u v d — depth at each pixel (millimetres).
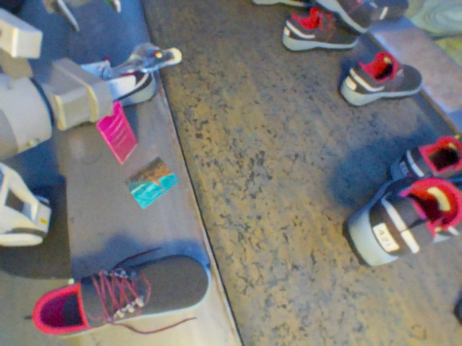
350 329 454
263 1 948
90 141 649
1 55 225
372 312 467
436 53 877
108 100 311
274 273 506
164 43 844
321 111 709
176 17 924
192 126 674
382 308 470
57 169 1449
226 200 579
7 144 240
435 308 467
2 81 233
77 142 647
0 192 779
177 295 419
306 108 713
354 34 775
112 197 577
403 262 514
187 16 928
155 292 415
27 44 206
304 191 592
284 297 484
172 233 542
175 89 737
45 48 2008
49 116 283
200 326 457
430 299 476
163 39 855
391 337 444
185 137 657
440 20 983
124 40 855
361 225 355
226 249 528
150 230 543
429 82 792
